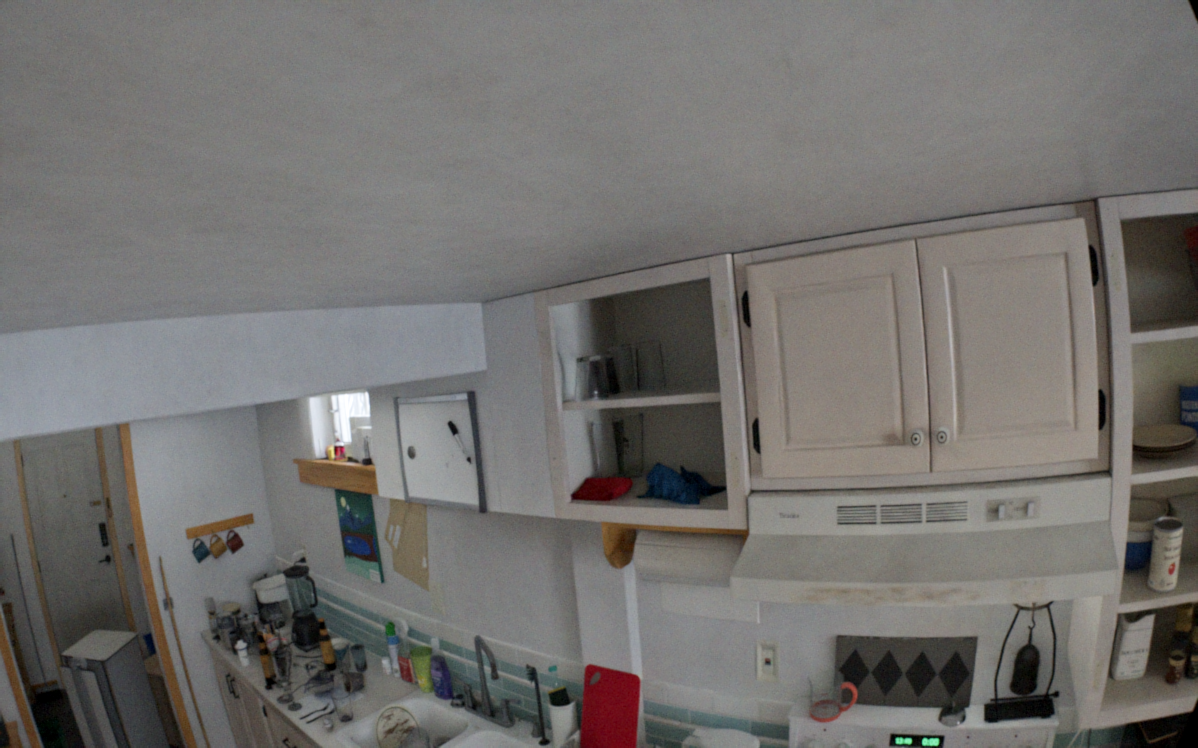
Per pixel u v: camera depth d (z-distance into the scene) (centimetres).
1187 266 78.7
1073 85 31.5
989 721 104.8
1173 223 80.4
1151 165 49.8
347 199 49.4
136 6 16.2
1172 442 72.6
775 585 103.6
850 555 100.6
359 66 27.3
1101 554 68.7
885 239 101.5
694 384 152.5
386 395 189.3
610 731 172.0
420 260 85.1
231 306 94.3
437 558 232.1
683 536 135.8
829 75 34.6
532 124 39.9
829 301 107.4
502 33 27.0
